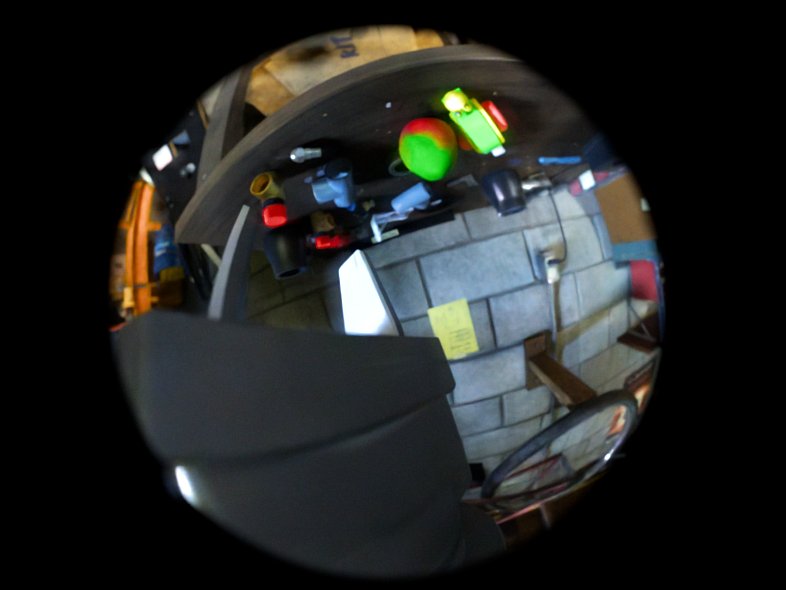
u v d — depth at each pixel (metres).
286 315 0.796
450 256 0.611
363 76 0.089
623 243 0.342
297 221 0.332
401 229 0.558
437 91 0.112
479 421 0.663
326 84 0.097
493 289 0.592
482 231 0.573
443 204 0.442
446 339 0.649
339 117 0.130
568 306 0.524
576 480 0.215
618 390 0.216
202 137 0.314
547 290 0.542
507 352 0.606
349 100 0.111
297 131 0.130
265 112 0.360
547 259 0.486
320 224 0.322
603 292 0.466
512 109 0.127
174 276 0.905
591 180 0.268
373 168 0.243
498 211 0.347
